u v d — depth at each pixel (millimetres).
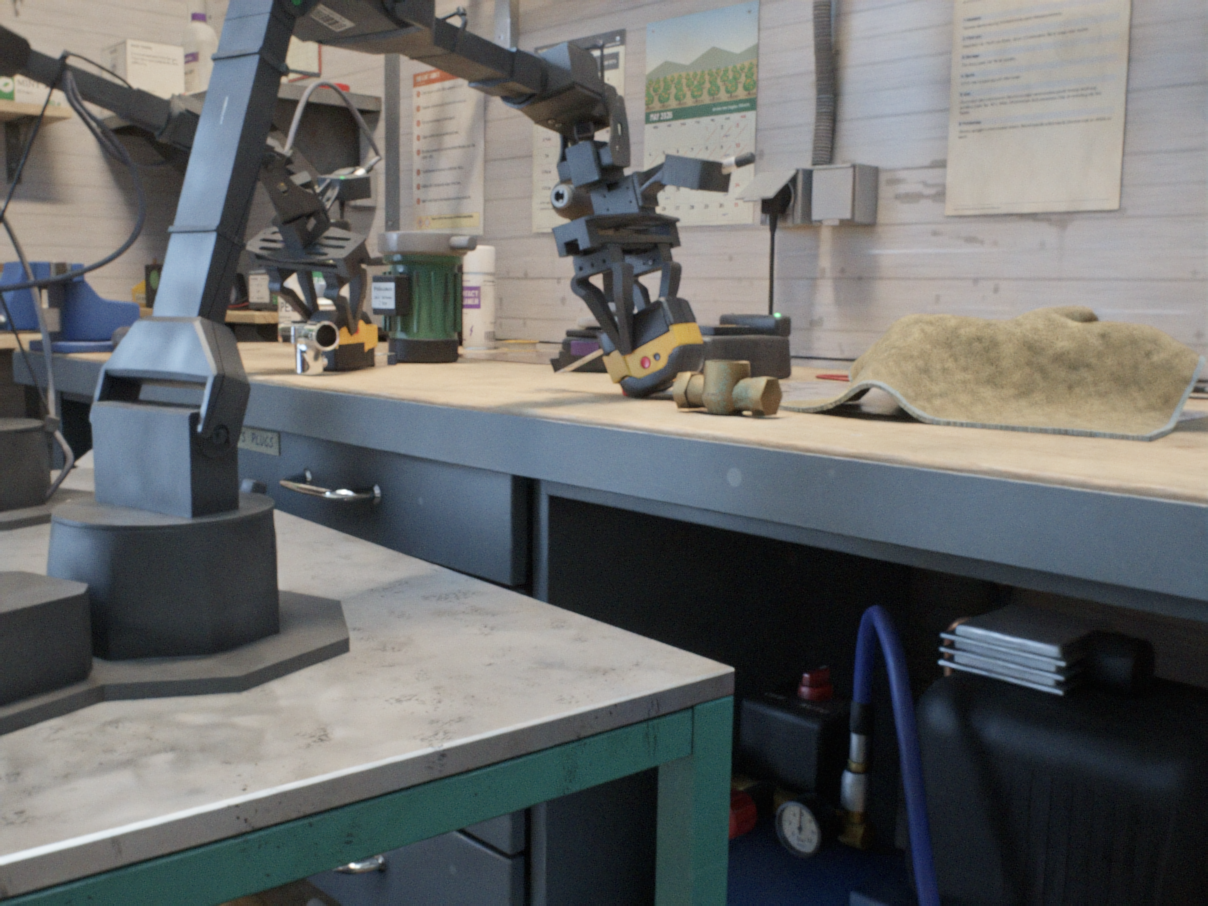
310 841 504
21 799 472
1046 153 1307
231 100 691
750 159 945
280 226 1226
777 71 1565
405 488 1086
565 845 1030
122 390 704
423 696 607
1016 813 773
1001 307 1364
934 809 818
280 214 1220
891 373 853
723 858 676
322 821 506
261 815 486
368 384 1129
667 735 637
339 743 541
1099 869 734
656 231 1072
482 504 1005
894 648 808
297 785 496
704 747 655
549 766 586
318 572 874
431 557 1065
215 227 670
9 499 1042
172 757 520
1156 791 706
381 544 1123
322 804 504
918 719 831
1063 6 1278
